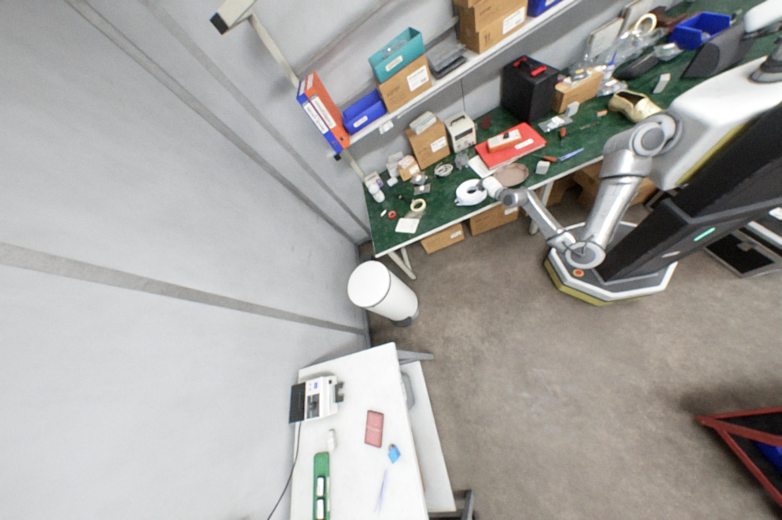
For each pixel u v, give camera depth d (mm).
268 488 790
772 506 827
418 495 664
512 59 1281
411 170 1481
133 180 784
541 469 1133
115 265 656
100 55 847
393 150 1632
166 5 884
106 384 556
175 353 703
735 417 861
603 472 1040
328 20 1006
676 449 979
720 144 554
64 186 625
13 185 546
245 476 743
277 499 803
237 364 860
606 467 1042
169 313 729
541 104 1171
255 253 1158
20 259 513
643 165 614
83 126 716
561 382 1250
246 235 1151
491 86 1385
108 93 821
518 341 1434
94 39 850
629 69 1088
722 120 504
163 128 965
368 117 1151
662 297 1223
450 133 1349
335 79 1198
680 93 958
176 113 1055
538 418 1225
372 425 804
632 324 1228
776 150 466
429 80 1035
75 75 750
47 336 507
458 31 1128
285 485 846
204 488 643
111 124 790
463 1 898
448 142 1535
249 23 967
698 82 945
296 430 946
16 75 625
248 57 1058
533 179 1092
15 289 494
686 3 1164
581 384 1210
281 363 1041
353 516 713
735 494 870
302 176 1669
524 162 1164
